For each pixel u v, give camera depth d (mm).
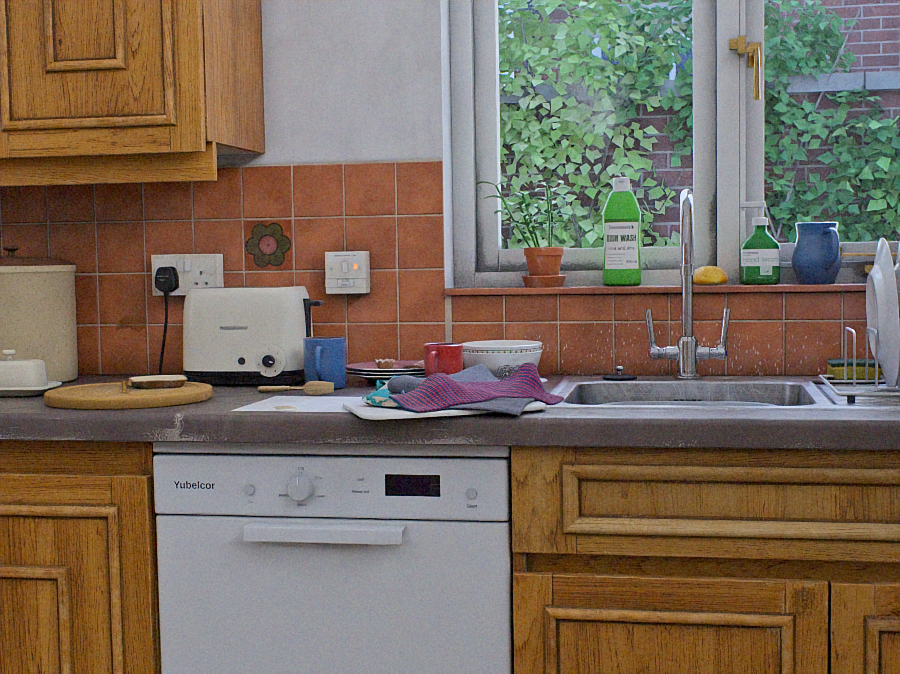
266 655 2088
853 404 2070
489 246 2740
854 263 2578
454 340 2626
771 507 1921
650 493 1952
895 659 1898
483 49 2713
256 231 2686
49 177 2448
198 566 2098
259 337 2444
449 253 2678
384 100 2626
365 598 2051
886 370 2175
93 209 2749
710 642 1945
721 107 2604
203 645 2107
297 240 2671
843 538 1894
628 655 1969
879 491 1892
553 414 1974
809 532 1901
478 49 2715
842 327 2489
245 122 2559
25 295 2519
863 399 2122
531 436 1946
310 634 2072
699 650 1949
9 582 2148
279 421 2016
